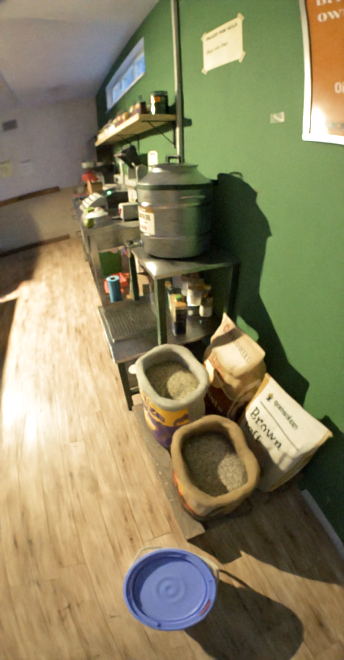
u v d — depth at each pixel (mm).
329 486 789
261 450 798
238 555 792
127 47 1187
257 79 526
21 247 3812
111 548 838
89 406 1434
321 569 666
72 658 411
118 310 1402
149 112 1151
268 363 1062
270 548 795
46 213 3653
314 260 675
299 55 345
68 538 858
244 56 500
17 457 1157
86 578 723
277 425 732
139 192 928
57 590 662
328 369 733
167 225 943
